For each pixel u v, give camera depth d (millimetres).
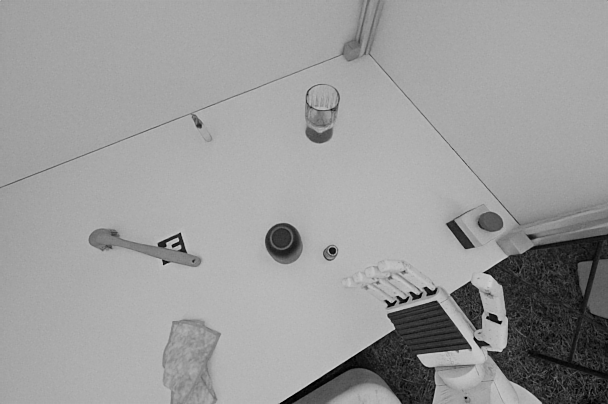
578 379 1034
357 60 704
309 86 668
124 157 586
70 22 378
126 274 484
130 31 424
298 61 658
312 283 476
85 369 425
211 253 499
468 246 484
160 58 485
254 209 534
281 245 402
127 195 548
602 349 1074
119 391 413
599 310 1091
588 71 327
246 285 475
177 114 618
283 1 505
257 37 544
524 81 397
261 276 481
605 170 355
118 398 409
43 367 426
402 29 569
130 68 475
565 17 324
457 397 242
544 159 421
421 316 266
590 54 318
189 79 552
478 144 523
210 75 569
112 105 519
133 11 403
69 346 438
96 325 450
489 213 446
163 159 583
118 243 469
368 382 745
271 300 465
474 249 499
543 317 1113
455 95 521
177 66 515
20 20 351
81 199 545
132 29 423
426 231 514
